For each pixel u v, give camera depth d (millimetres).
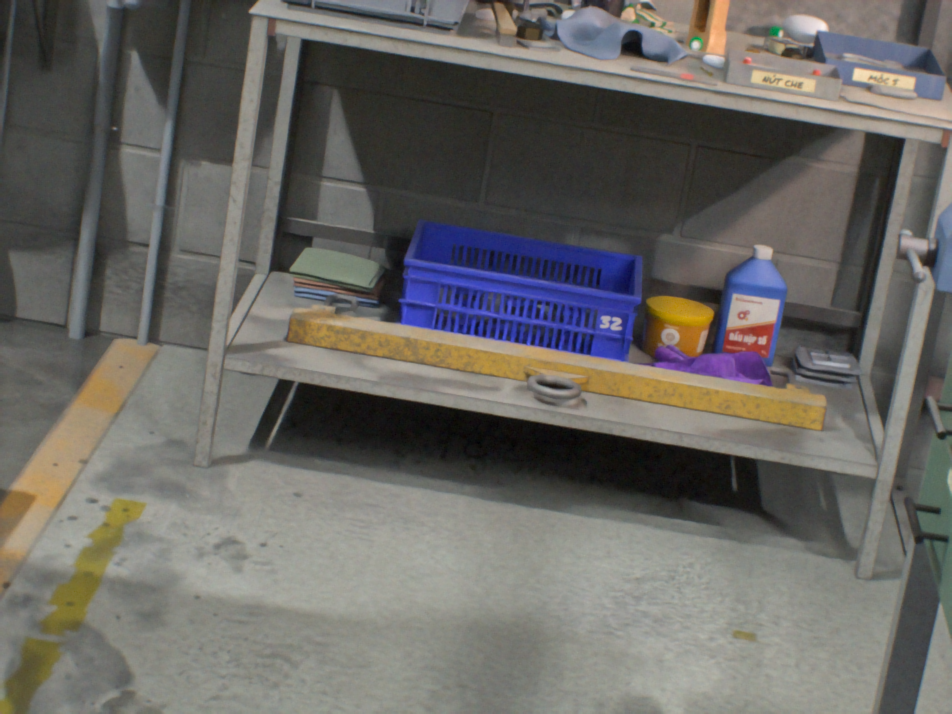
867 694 4298
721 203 5314
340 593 4362
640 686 4188
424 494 4870
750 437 4778
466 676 4122
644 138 5288
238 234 4694
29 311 5475
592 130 5290
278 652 4100
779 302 5171
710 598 4595
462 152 5319
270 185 5262
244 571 4389
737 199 5309
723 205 5315
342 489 4829
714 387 4868
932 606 3548
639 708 4107
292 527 4611
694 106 5261
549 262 5269
